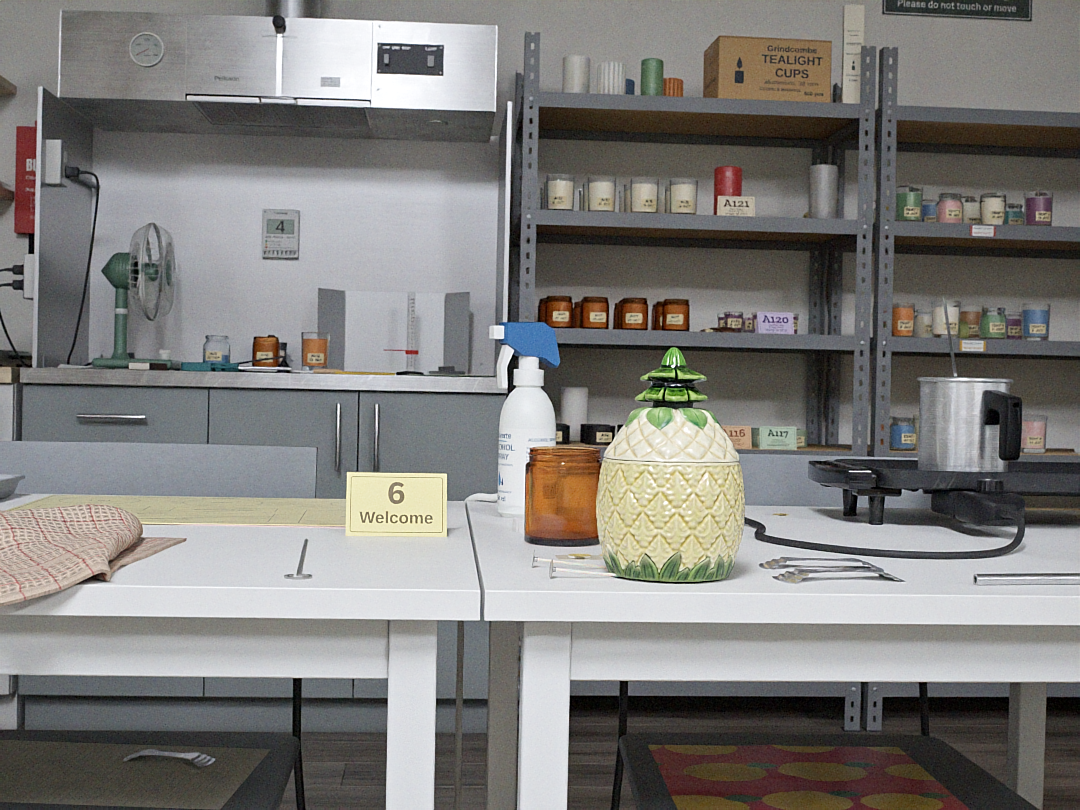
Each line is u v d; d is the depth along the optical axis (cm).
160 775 153.0
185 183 402.4
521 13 408.9
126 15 353.6
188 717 352.0
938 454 159.2
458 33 359.5
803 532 145.3
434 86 359.2
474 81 359.9
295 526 139.2
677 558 104.2
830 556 124.8
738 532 107.0
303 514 150.4
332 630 103.1
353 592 99.4
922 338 366.6
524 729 103.4
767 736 176.5
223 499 166.6
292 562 112.7
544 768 103.5
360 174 405.8
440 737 352.0
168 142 401.9
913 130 393.7
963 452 157.7
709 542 104.6
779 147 414.8
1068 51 420.6
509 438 153.2
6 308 399.8
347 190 405.6
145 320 402.1
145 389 343.8
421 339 404.2
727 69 365.1
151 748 164.0
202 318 403.3
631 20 411.2
